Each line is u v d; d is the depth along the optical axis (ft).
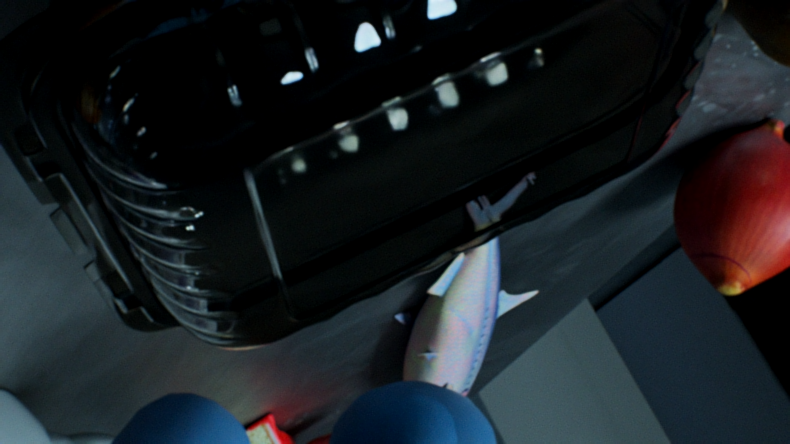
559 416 10.339
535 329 3.001
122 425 2.307
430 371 2.526
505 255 2.479
